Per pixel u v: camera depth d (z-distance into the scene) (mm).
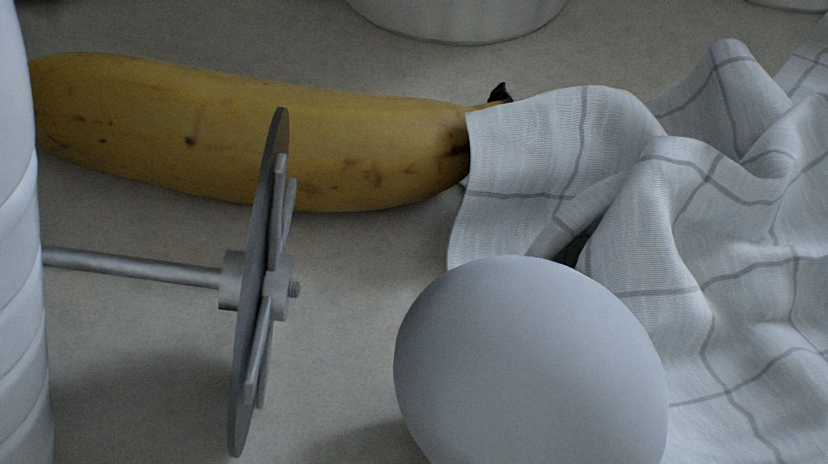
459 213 681
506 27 773
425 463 628
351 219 705
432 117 691
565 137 691
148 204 706
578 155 695
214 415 638
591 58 775
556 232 665
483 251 691
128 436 631
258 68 761
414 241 699
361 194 688
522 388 574
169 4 787
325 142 681
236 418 583
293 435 634
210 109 685
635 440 578
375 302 677
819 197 690
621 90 703
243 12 785
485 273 597
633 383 580
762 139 686
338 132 682
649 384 585
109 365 652
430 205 712
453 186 720
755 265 662
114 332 662
